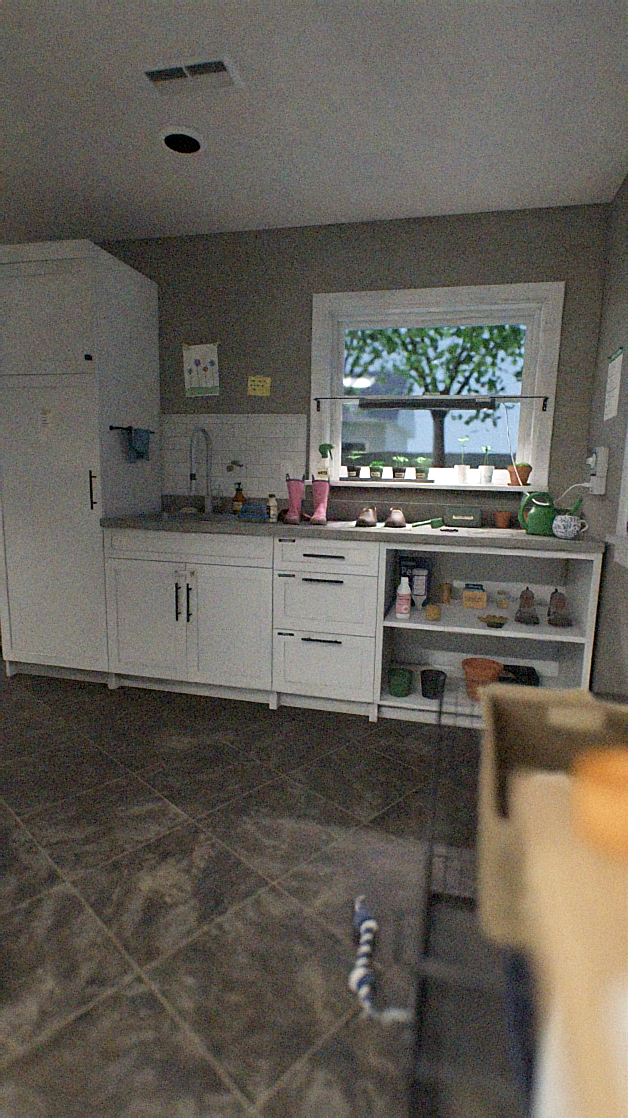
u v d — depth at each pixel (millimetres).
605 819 398
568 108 1972
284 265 3020
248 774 2187
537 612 2811
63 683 3057
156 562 2796
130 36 1692
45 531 2929
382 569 2536
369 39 1681
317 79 1857
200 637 2812
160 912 1496
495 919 625
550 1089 526
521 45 1690
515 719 965
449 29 1636
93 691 2958
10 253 2702
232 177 2492
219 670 2815
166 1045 1151
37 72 1856
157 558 2792
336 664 2665
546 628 2516
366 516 2704
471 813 1969
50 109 2048
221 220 2924
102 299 2726
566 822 436
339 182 2512
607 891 364
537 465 2866
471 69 1794
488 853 619
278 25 1636
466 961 1352
